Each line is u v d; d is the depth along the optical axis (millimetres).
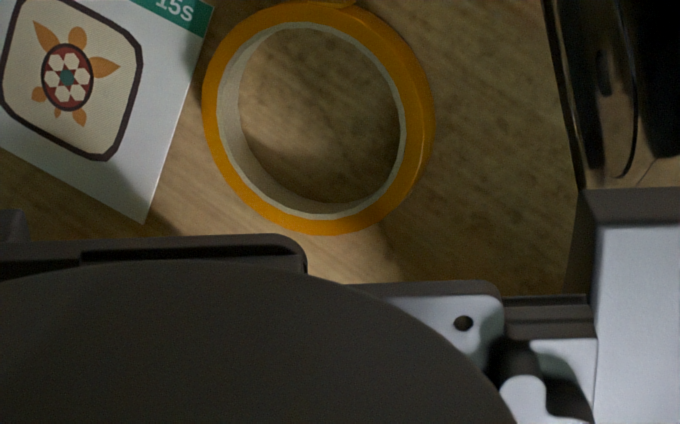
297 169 443
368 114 426
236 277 82
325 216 431
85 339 79
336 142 434
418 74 408
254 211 456
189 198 464
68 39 460
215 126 436
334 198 441
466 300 158
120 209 476
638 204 178
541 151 407
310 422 68
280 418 69
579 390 166
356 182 436
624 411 190
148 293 82
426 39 410
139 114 459
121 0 447
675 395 189
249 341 76
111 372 75
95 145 471
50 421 72
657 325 183
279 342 75
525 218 417
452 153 419
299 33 426
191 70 445
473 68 407
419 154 410
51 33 462
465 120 414
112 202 477
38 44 466
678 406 190
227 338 76
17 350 79
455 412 67
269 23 415
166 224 472
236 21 434
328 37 423
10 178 493
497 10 398
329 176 439
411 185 415
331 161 437
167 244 170
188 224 468
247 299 80
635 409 190
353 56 421
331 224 431
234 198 457
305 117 436
